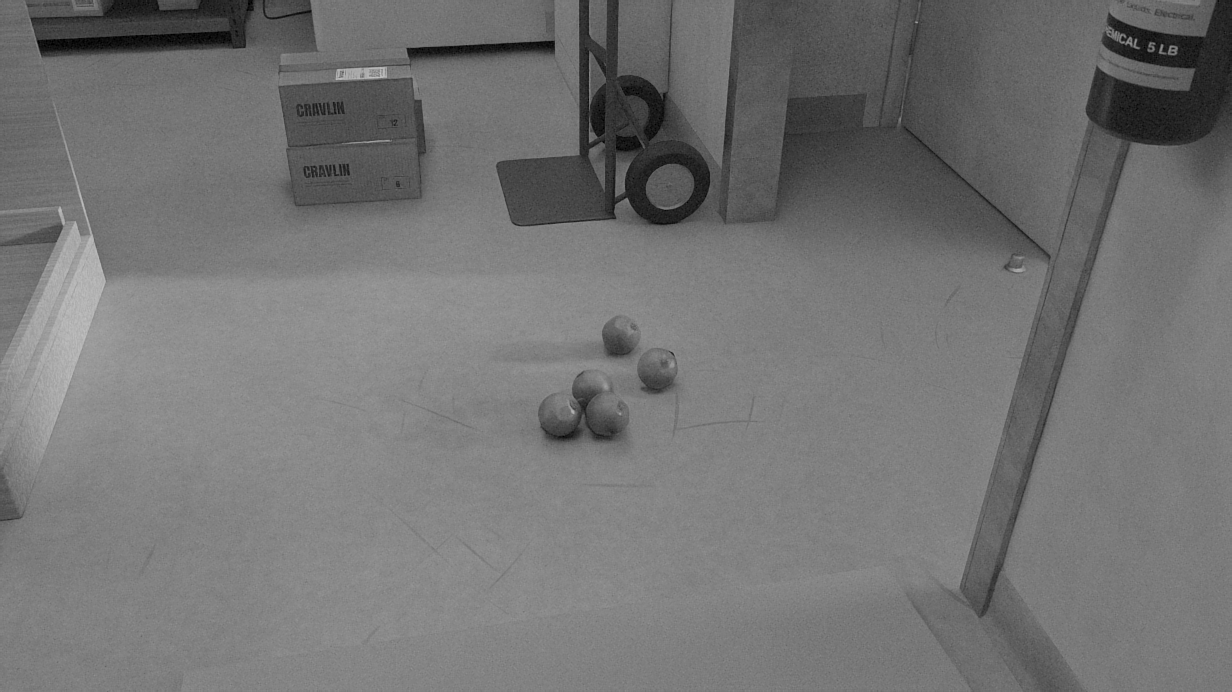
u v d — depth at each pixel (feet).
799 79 9.581
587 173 8.984
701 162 8.024
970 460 5.963
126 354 6.687
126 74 10.820
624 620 4.927
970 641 4.887
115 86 10.535
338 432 6.076
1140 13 3.040
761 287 7.504
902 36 9.504
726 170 8.114
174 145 9.371
